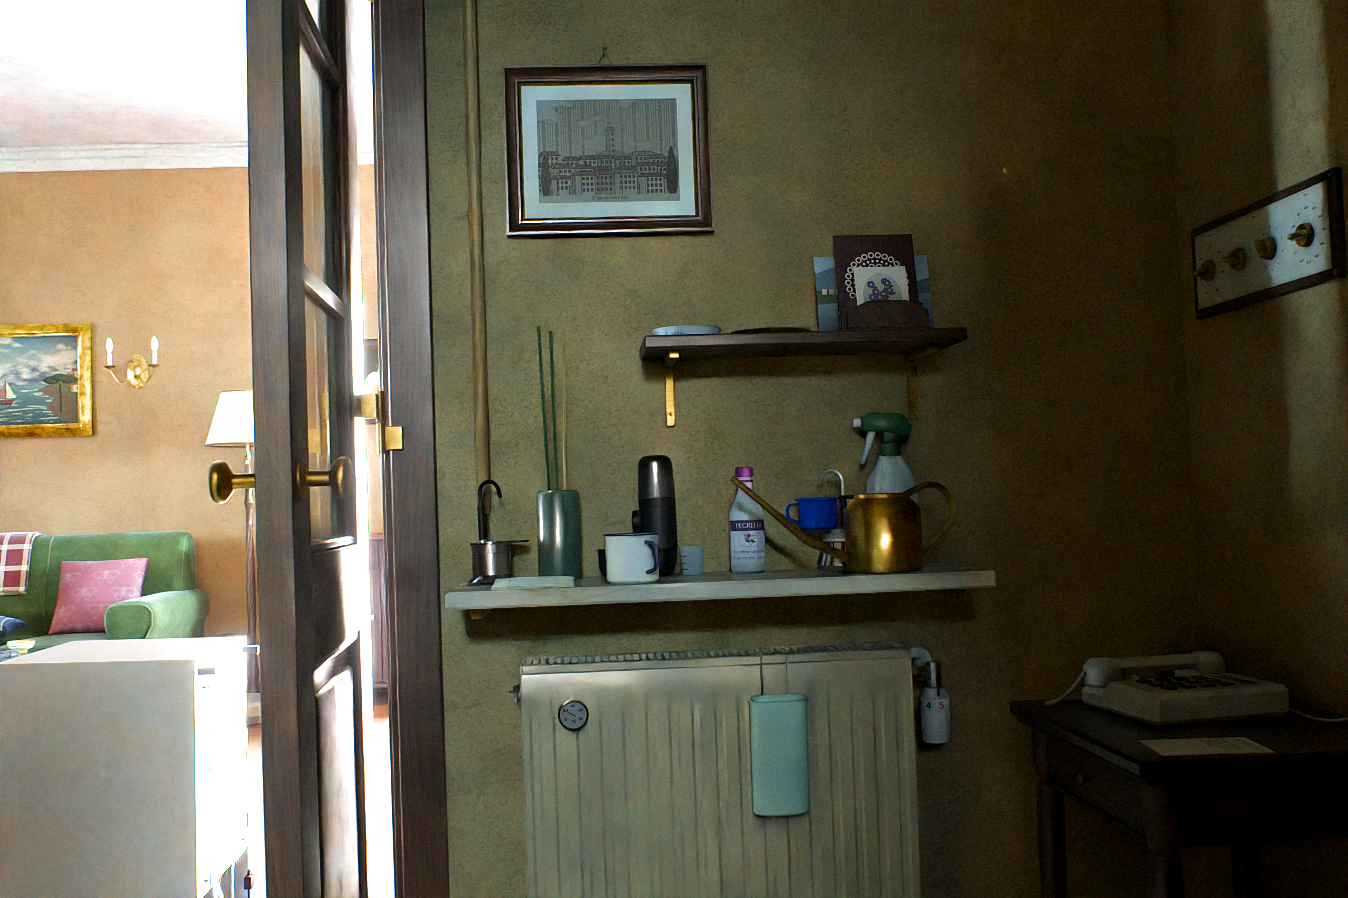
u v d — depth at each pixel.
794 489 2.065
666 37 2.080
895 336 1.913
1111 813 1.580
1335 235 1.656
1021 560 2.086
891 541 1.846
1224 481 1.998
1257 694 1.632
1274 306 1.836
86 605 6.019
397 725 2.006
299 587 1.419
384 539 2.061
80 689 2.543
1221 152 1.971
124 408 6.601
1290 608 1.819
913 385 2.072
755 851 1.878
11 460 6.551
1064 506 2.094
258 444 1.397
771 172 2.083
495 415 2.036
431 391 2.017
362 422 1.971
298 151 1.494
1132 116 2.130
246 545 6.369
